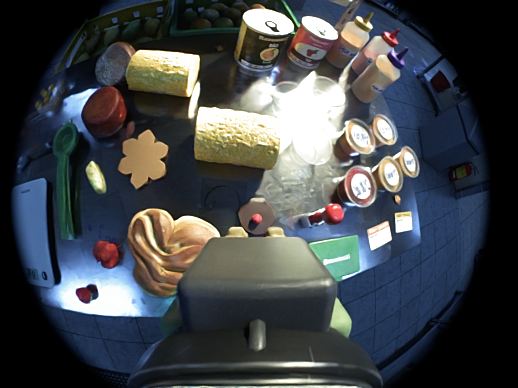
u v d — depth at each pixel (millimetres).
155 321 968
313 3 1834
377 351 1156
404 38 2291
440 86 1710
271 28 325
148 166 344
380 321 1209
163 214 307
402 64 321
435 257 1434
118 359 839
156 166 347
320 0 1907
